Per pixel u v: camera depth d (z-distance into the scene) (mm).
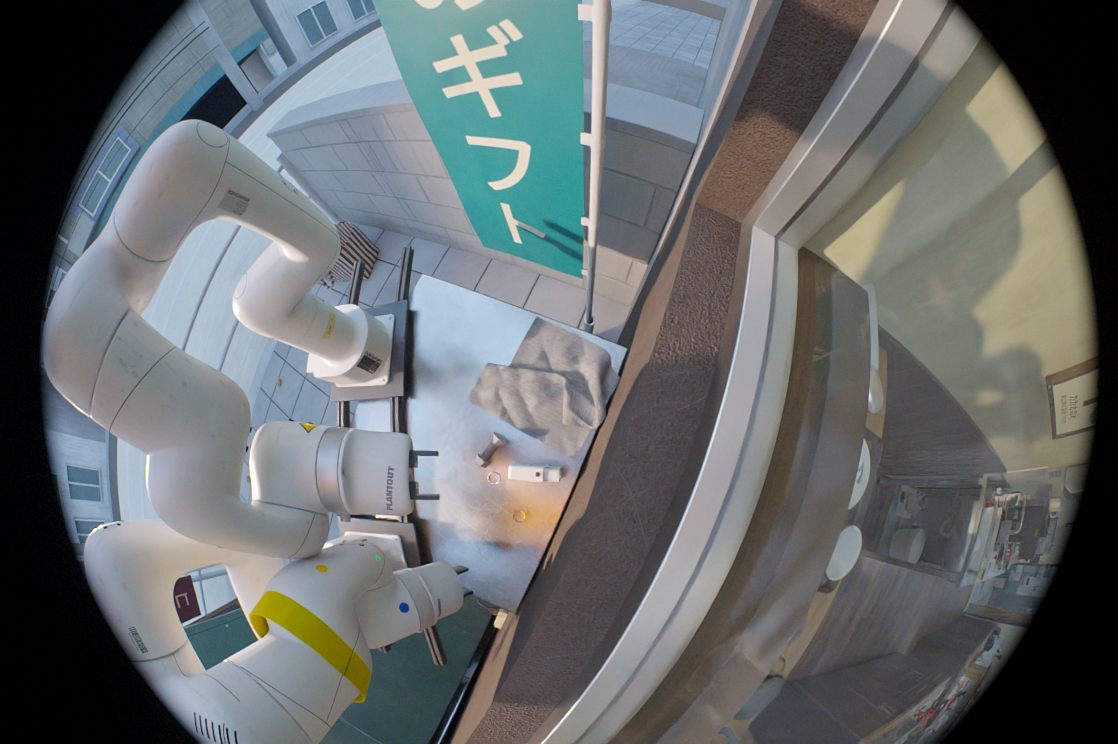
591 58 2068
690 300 264
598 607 200
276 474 148
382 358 444
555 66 287
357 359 387
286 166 1032
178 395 71
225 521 83
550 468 428
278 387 1408
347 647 110
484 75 321
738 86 182
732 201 268
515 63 292
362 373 416
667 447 233
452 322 507
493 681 236
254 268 197
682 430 236
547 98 349
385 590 204
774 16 76
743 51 179
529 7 194
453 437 459
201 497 71
